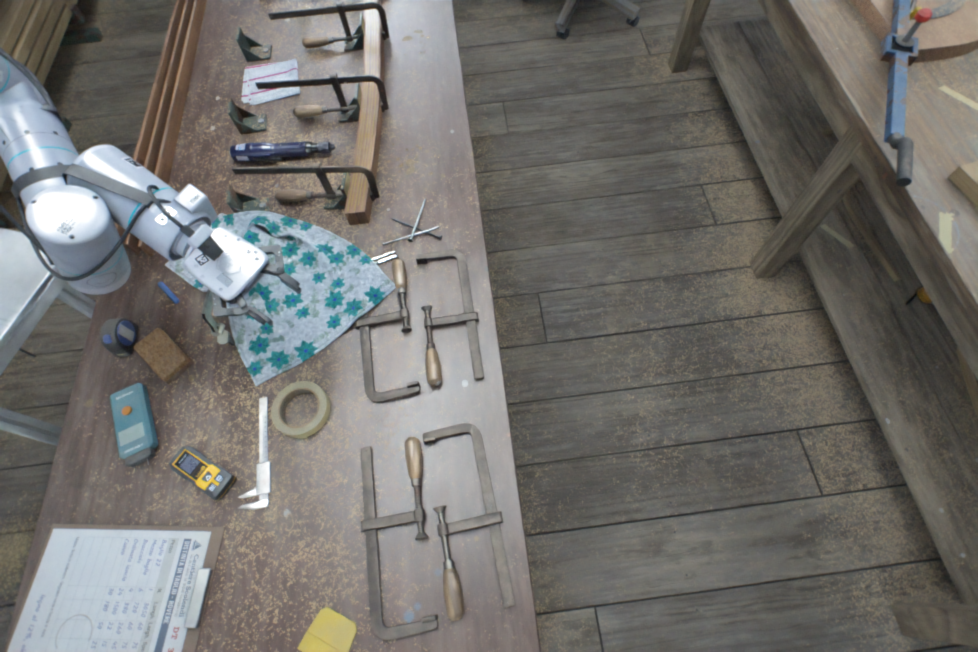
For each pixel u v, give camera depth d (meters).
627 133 2.477
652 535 1.675
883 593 1.578
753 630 1.547
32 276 1.207
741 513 1.695
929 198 1.241
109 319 1.171
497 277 2.138
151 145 1.354
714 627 1.554
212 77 1.534
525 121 2.537
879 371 1.689
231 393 1.080
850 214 1.970
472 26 2.885
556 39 2.808
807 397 1.862
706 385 1.896
